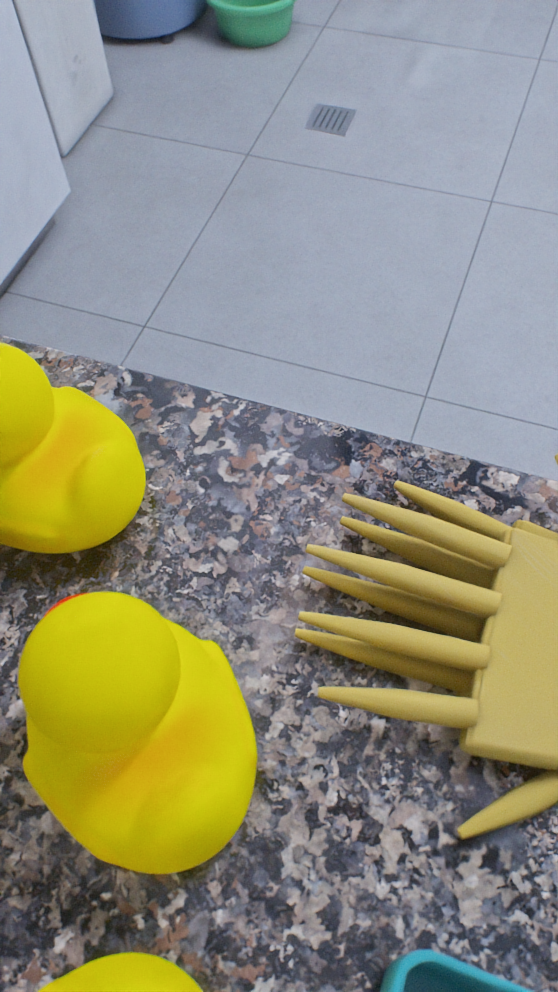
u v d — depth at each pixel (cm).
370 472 38.8
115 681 25.2
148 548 37.1
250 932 28.5
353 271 168.7
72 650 25.4
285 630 34.6
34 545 34.9
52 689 25.2
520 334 157.3
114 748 26.6
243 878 29.5
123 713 25.4
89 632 25.8
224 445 40.0
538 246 170.4
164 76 210.6
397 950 28.1
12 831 30.7
